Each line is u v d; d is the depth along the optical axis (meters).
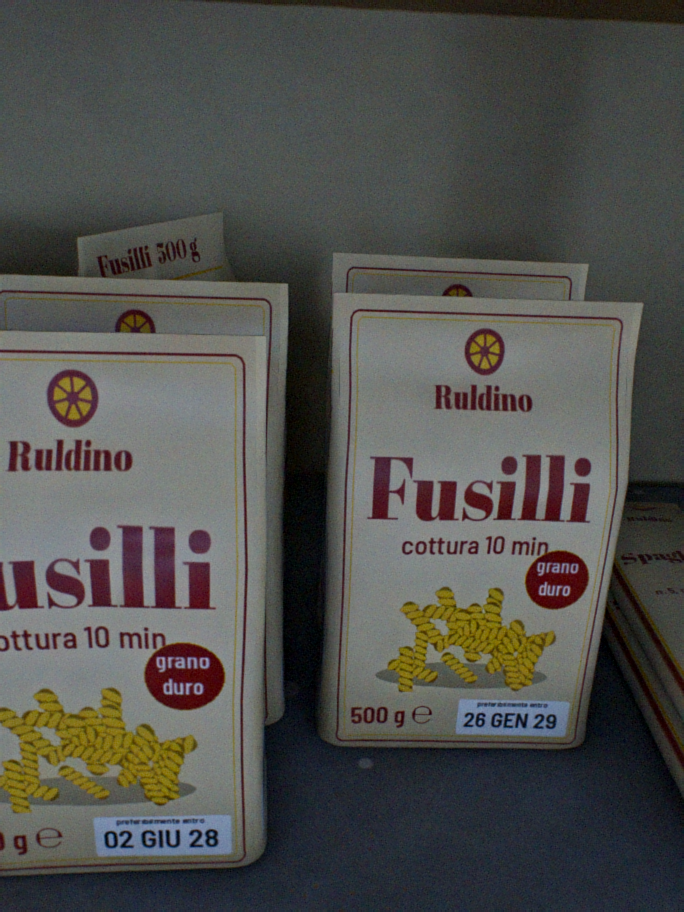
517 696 0.400
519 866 0.353
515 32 0.582
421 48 0.585
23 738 0.310
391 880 0.345
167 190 0.623
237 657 0.302
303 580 0.548
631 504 0.569
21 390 0.288
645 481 0.722
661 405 0.694
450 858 0.356
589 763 0.409
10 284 0.358
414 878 0.346
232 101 0.598
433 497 0.357
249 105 0.600
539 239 0.639
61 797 0.323
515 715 0.405
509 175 0.620
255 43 0.584
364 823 0.370
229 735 0.316
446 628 0.384
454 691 0.399
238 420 0.295
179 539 0.288
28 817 0.326
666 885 0.348
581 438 0.361
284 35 0.582
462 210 0.630
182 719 0.312
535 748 0.414
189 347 0.288
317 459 0.712
